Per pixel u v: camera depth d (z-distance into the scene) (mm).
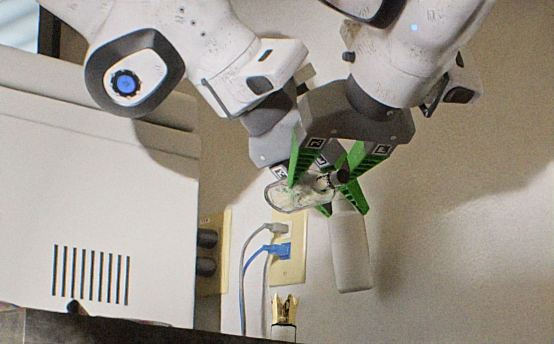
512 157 1455
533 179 1430
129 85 1432
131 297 1618
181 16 1411
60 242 1556
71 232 1566
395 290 1566
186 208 1682
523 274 1426
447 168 1525
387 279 1578
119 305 1606
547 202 1412
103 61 1423
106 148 1606
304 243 1690
